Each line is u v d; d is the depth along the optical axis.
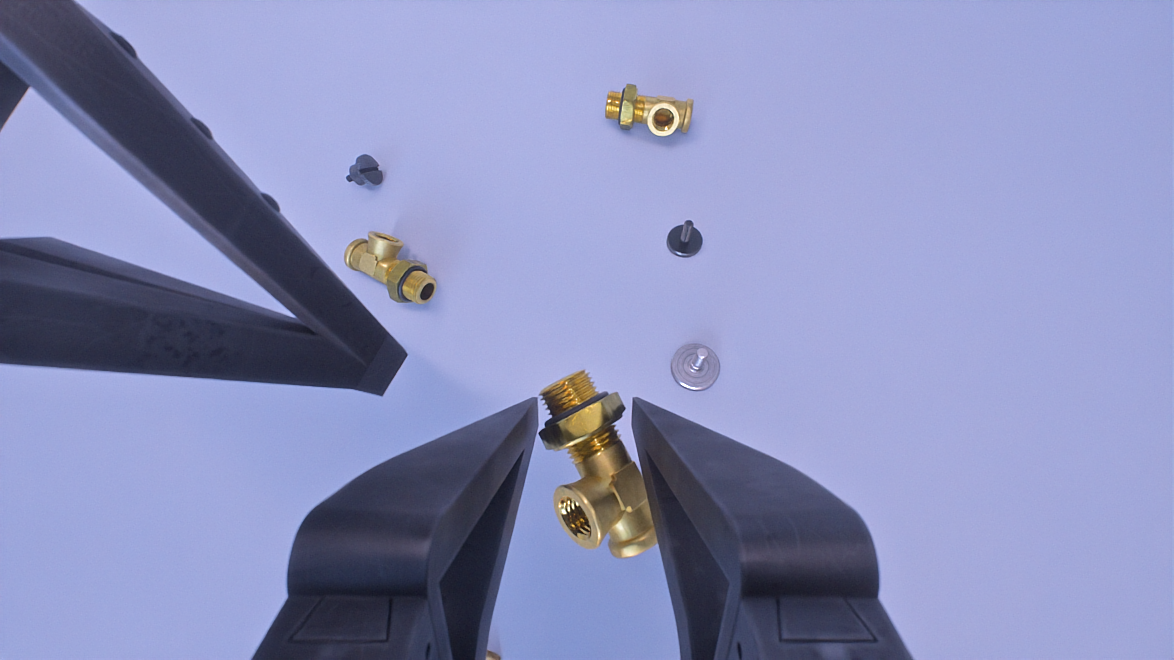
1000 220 0.268
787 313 0.256
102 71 0.056
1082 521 0.218
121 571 0.229
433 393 0.251
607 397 0.134
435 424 0.245
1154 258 0.257
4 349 0.059
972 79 0.300
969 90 0.298
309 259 0.081
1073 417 0.232
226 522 0.234
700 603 0.098
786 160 0.287
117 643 0.219
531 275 0.270
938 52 0.309
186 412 0.253
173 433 0.250
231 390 0.256
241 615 0.221
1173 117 0.285
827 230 0.271
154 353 0.071
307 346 0.088
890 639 0.063
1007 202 0.271
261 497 0.238
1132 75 0.296
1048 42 0.307
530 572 0.221
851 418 0.237
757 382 0.245
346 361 0.094
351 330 0.092
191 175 0.065
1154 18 0.309
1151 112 0.287
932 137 0.288
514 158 0.297
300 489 0.238
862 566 0.068
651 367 0.250
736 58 0.315
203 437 0.249
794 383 0.244
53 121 0.324
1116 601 0.207
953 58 0.307
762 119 0.298
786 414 0.239
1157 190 0.270
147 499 0.240
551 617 0.215
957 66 0.304
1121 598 0.207
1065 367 0.240
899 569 0.215
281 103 0.320
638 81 0.312
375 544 0.068
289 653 0.061
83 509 0.240
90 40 0.055
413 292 0.250
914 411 0.237
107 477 0.244
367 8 0.346
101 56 0.056
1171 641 0.201
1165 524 0.216
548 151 0.297
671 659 0.207
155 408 0.255
